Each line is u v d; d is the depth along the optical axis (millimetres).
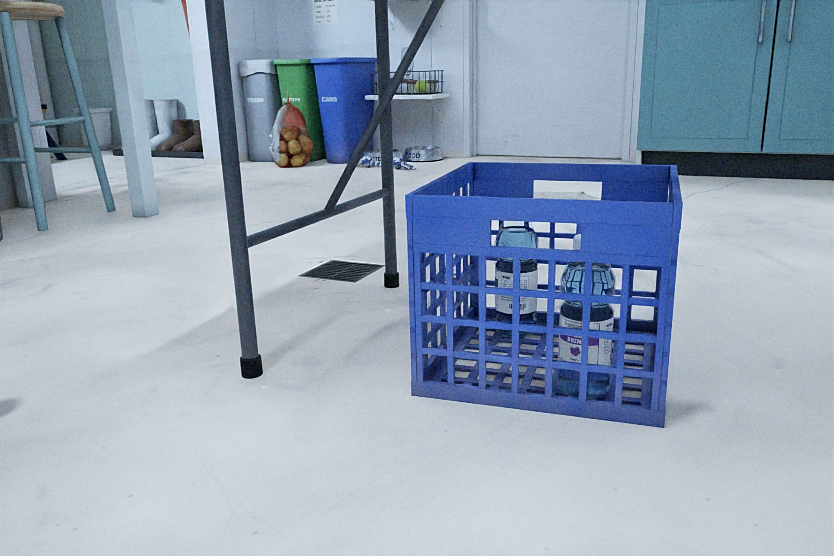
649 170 1080
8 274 1617
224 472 785
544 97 3339
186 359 1101
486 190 1172
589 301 840
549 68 3292
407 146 3625
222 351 1129
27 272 1629
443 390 939
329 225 2040
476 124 3508
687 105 2622
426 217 877
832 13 2357
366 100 3493
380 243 1809
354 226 2017
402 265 1599
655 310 1138
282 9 3717
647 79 2659
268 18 3688
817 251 1617
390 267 1424
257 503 726
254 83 3459
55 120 2057
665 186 1079
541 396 896
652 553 635
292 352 1117
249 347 1015
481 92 3462
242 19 3501
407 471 776
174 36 4063
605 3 3114
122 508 724
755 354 1060
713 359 1046
